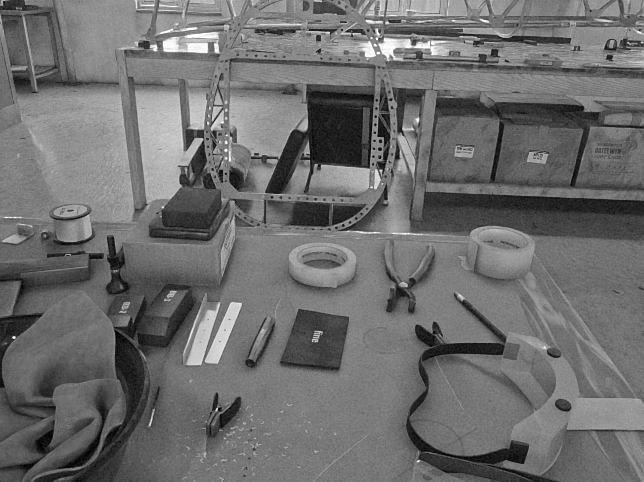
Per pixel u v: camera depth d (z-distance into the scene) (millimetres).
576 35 5408
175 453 537
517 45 3599
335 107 2989
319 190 3476
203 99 5760
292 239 977
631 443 571
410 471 528
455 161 2990
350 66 2746
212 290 812
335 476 520
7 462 393
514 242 927
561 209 3340
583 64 2759
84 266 817
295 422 580
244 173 3436
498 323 762
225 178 2825
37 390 474
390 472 526
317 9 5912
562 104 3598
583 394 637
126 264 807
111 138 4342
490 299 819
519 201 3435
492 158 2987
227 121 2766
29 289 796
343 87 6309
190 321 739
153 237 809
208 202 820
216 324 735
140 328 683
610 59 3067
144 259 803
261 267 881
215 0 5989
